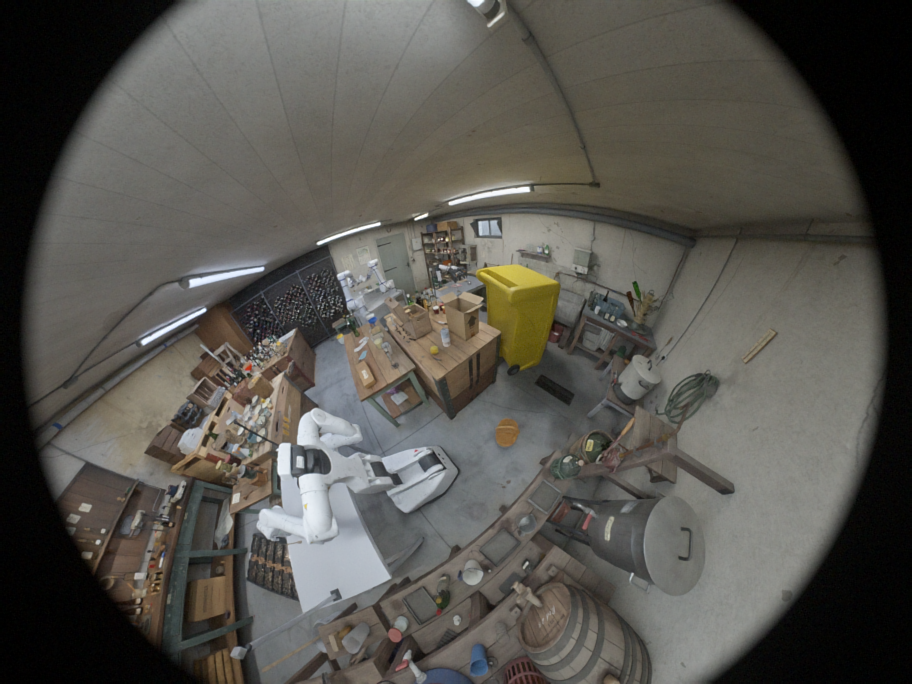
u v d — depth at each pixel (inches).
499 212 89.92
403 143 13.08
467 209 109.52
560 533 18.02
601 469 18.92
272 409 33.60
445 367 48.88
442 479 35.43
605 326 59.23
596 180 19.54
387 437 59.46
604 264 59.11
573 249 70.47
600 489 24.90
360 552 9.82
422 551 20.56
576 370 75.02
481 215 107.23
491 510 32.21
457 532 26.57
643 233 33.02
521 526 19.41
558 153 14.17
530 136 11.33
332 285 118.93
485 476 43.56
